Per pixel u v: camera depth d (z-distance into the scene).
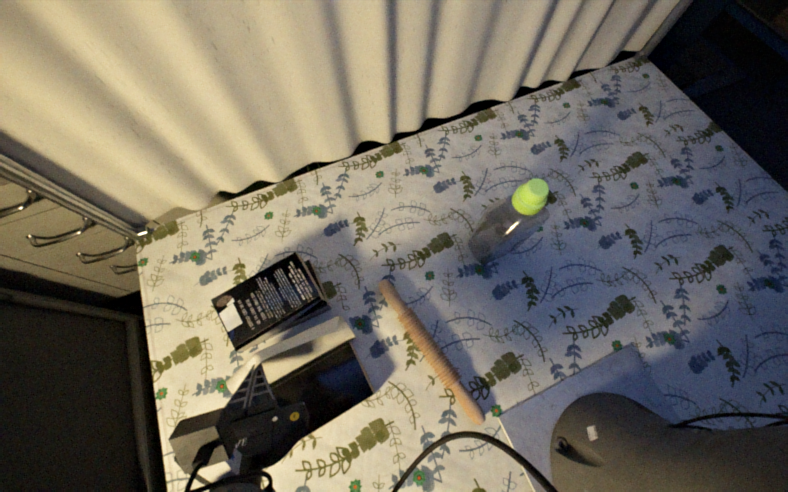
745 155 0.821
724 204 0.764
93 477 0.970
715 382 0.613
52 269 0.993
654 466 0.390
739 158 0.817
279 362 0.560
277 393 0.559
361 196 0.764
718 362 0.627
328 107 0.650
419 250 0.712
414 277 0.688
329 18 0.510
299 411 0.375
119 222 0.661
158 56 0.458
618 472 0.437
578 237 0.728
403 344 0.634
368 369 0.616
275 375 0.571
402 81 0.693
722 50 2.102
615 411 0.521
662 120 0.864
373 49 0.584
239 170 0.718
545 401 0.589
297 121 0.667
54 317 1.036
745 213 0.756
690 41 1.404
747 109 1.904
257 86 0.557
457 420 0.584
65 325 1.062
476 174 0.791
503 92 0.860
